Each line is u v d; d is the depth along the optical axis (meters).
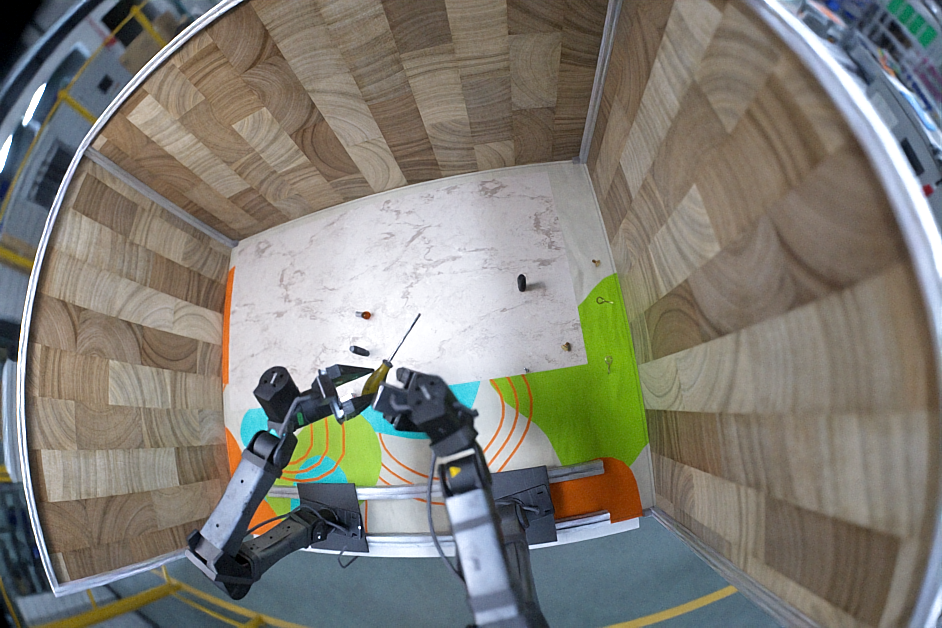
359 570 1.438
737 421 0.384
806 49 0.128
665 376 0.621
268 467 0.423
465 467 0.423
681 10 0.260
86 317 0.306
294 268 0.856
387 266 0.845
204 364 0.728
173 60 0.230
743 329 0.355
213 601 1.328
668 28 0.306
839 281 0.195
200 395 0.692
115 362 0.394
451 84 0.569
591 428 0.762
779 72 0.179
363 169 0.772
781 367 0.290
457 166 0.853
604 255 0.836
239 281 0.858
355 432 0.770
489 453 0.757
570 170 0.886
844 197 0.167
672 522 0.605
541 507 0.688
